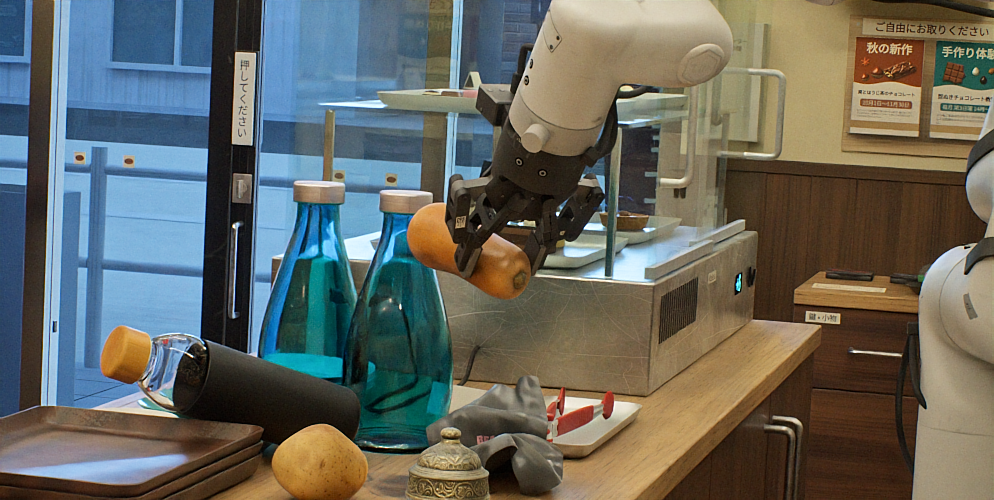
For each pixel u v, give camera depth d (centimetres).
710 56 185.7
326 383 215.5
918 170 514.5
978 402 201.6
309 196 228.5
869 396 479.8
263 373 210.7
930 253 515.7
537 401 220.6
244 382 209.1
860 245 519.5
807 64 520.6
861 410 480.4
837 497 483.1
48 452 201.4
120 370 204.7
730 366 292.7
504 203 195.1
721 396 268.0
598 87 184.5
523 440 206.7
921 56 510.5
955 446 202.2
